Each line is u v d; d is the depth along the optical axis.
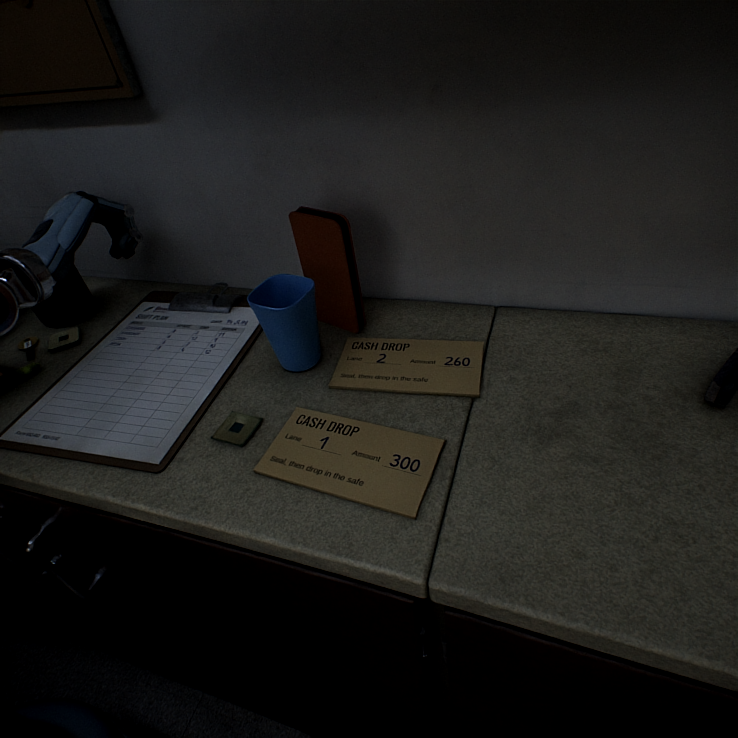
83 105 0.639
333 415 0.513
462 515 0.412
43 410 0.592
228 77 0.551
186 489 0.476
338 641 0.539
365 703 0.678
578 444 0.448
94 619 0.931
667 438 0.440
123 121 0.635
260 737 1.100
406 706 0.618
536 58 0.447
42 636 1.336
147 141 0.642
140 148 0.653
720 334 0.526
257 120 0.573
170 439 0.524
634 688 0.370
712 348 0.513
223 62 0.542
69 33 0.559
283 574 0.461
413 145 0.532
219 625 0.663
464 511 0.415
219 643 0.733
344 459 0.468
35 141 0.705
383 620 0.453
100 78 0.583
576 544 0.381
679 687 0.345
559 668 0.392
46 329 0.740
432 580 0.376
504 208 0.545
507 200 0.538
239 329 0.659
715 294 0.533
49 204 0.780
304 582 0.457
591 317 0.577
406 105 0.508
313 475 0.459
